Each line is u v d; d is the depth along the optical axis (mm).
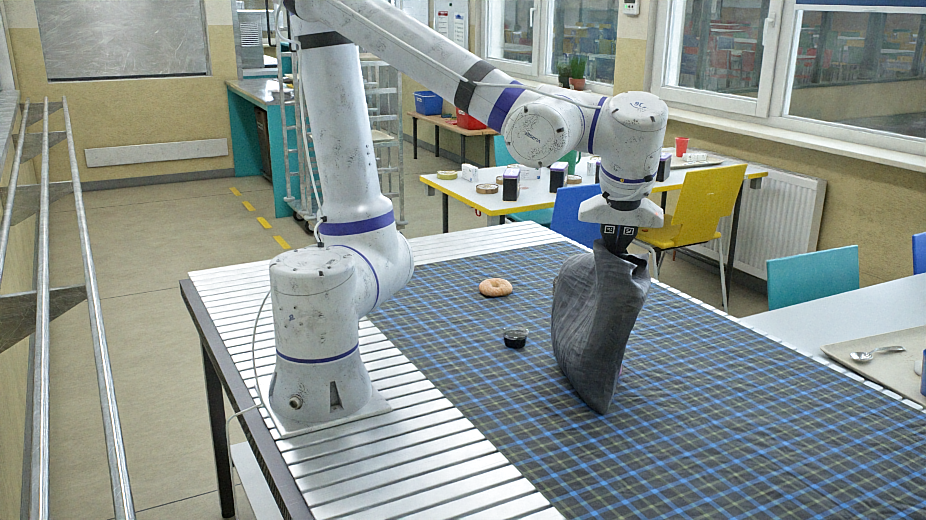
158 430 2913
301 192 5119
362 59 4544
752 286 4309
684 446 1364
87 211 5757
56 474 2647
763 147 4106
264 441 1379
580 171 3803
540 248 2405
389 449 1352
